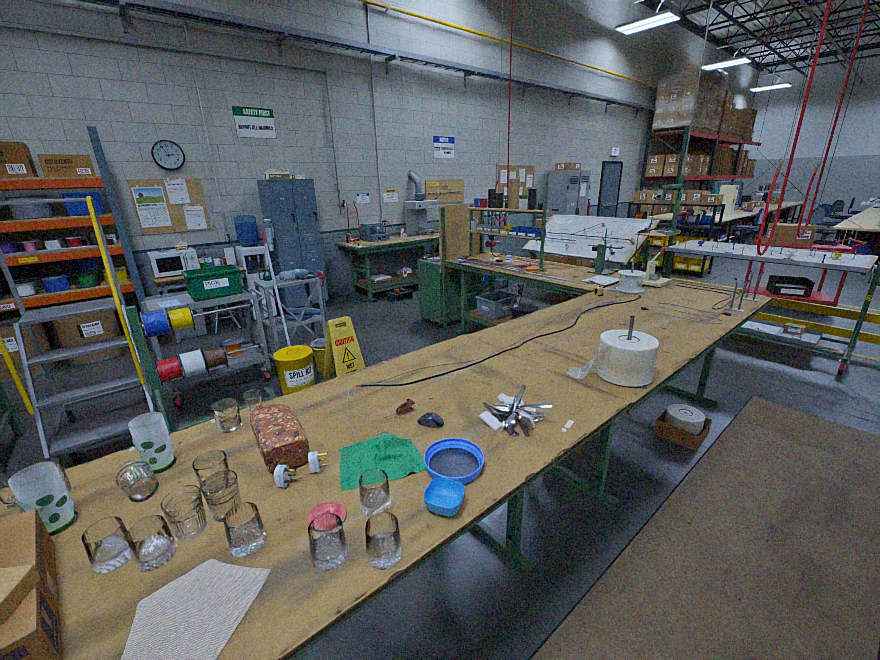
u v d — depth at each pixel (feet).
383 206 21.091
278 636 2.393
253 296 10.739
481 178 25.043
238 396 10.918
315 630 2.423
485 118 23.988
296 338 15.021
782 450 8.118
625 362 5.123
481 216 15.240
